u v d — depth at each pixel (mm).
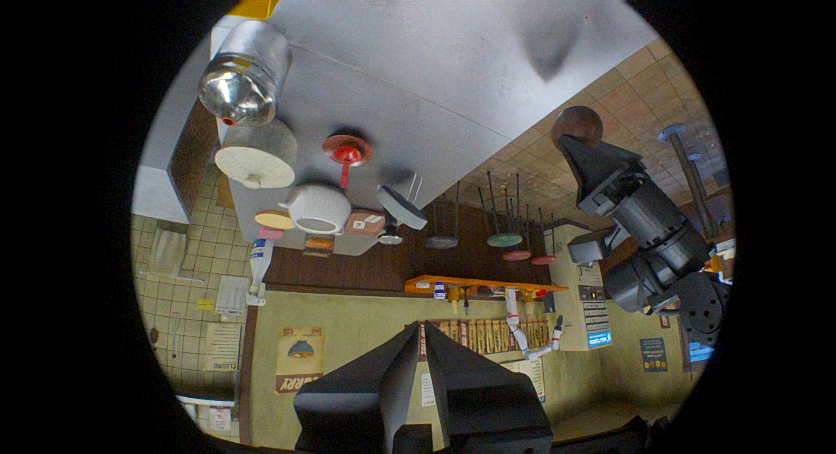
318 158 455
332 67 288
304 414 79
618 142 1859
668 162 2076
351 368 91
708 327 194
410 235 2395
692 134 1691
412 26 247
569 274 3079
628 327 3213
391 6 227
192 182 902
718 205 1456
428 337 123
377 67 292
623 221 278
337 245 949
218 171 1696
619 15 220
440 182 546
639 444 71
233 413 1352
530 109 359
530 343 2772
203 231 1555
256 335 1562
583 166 273
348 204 555
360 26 244
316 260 1901
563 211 3094
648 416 2379
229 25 217
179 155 696
